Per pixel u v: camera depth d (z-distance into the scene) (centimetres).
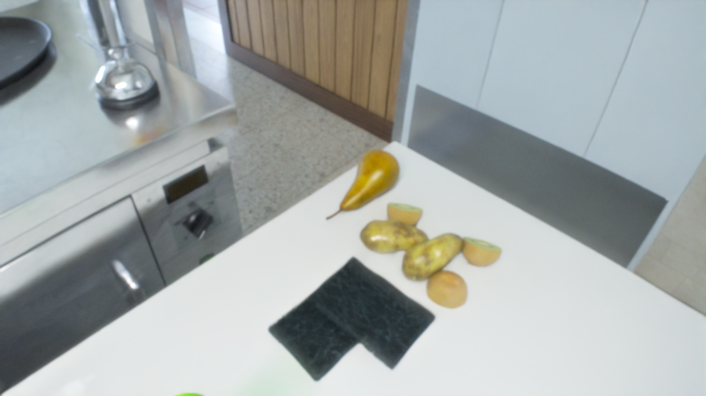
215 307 62.7
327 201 79.0
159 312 61.8
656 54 111.4
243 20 248.9
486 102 154.5
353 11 191.9
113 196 61.2
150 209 66.9
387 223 69.1
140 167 60.6
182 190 69.5
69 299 62.7
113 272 66.6
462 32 148.4
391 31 183.1
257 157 202.7
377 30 187.8
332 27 204.7
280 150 207.2
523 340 60.3
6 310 55.5
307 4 208.7
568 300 65.2
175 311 62.0
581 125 135.5
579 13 120.7
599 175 138.7
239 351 58.0
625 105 123.5
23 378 62.1
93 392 53.0
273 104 236.4
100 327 69.5
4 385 60.1
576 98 132.7
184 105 66.6
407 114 182.2
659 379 55.8
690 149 115.9
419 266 63.5
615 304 64.7
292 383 55.1
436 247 64.2
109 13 75.8
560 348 59.4
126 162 58.7
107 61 76.3
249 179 191.5
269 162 200.4
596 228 147.9
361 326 59.1
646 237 136.8
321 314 61.4
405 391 54.8
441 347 59.2
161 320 60.9
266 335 59.7
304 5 210.4
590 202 145.1
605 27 117.6
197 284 65.4
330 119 227.7
